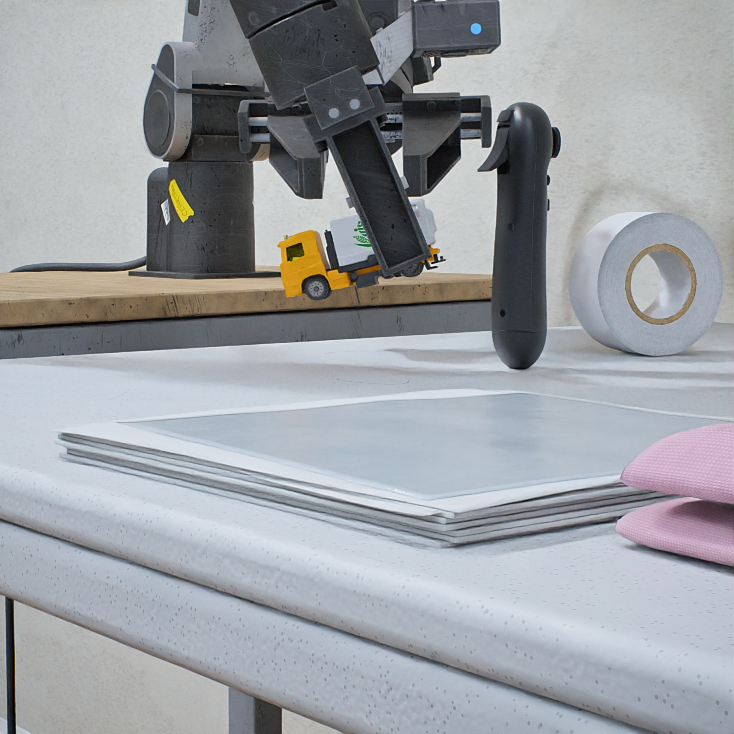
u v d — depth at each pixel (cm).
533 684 35.7
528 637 35.7
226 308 113.0
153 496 49.3
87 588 50.8
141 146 196.5
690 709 32.2
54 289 113.3
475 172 151.7
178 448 51.7
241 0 80.5
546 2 143.5
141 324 108.1
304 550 42.4
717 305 96.9
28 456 57.1
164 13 191.0
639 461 41.6
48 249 215.8
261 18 80.1
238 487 49.1
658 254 97.7
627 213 97.2
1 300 100.3
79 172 208.4
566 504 44.5
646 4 134.7
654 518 41.6
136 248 198.7
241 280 128.0
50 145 213.8
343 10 80.3
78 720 216.6
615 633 34.2
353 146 81.2
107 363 90.5
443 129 96.1
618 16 137.1
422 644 38.5
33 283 121.8
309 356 95.2
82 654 214.7
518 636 35.9
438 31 80.5
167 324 109.7
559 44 142.5
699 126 131.2
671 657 32.7
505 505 42.7
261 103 100.8
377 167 81.4
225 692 189.0
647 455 41.6
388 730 39.7
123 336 107.2
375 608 39.6
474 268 152.5
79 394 75.7
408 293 126.0
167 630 47.3
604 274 94.2
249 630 44.1
